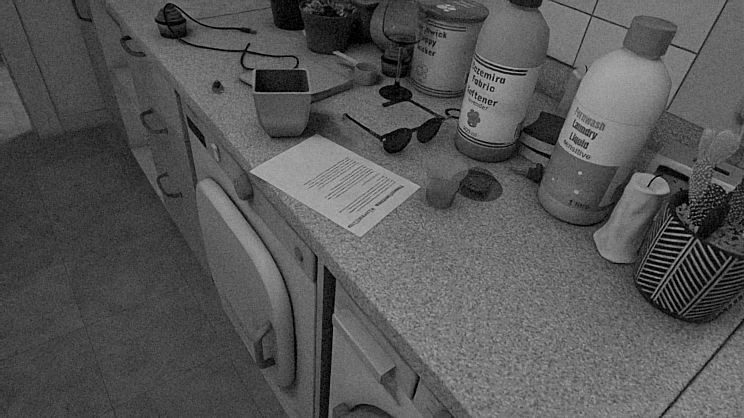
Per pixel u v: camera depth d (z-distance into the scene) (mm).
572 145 605
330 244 583
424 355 474
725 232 514
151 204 1959
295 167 701
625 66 537
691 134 792
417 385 619
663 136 829
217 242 1116
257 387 1389
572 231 650
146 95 1371
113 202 1946
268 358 1045
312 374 969
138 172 2115
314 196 652
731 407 463
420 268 567
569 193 634
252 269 936
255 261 908
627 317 539
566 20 912
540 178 720
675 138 814
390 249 587
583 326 523
